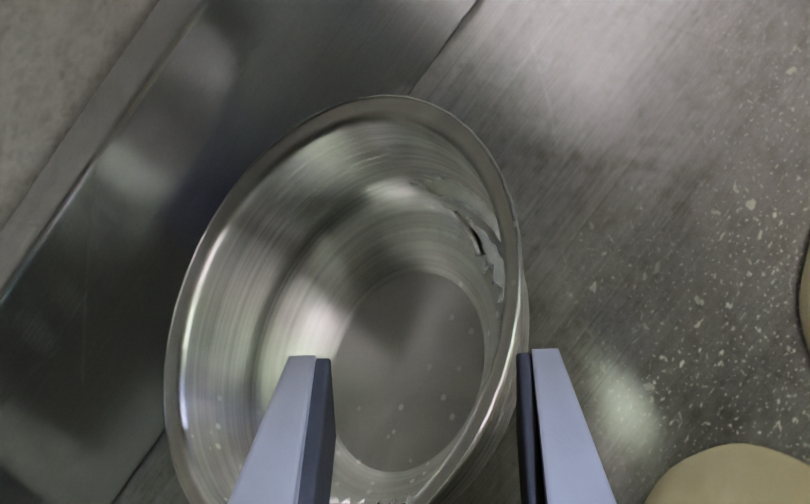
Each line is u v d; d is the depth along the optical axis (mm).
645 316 442
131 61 470
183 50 464
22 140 477
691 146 452
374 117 461
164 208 493
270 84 491
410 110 451
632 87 473
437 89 524
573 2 500
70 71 474
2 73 460
